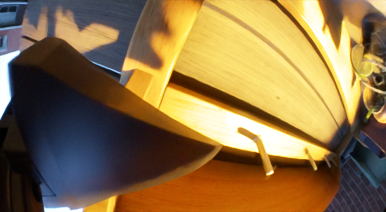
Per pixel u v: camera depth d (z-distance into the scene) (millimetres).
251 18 126
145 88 95
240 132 152
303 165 308
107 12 111
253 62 150
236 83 161
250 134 155
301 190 179
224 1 118
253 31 142
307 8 82
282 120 195
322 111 203
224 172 187
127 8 113
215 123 143
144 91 93
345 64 112
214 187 151
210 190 144
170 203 109
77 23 108
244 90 166
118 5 110
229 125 146
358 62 53
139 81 95
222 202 130
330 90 180
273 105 180
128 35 128
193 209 110
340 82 128
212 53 144
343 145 305
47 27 94
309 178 236
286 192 169
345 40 92
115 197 66
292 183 201
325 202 129
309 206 126
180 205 110
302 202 140
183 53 142
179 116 136
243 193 153
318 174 275
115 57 137
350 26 69
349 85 134
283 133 163
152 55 96
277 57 148
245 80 160
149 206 96
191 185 143
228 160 224
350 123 211
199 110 135
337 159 315
